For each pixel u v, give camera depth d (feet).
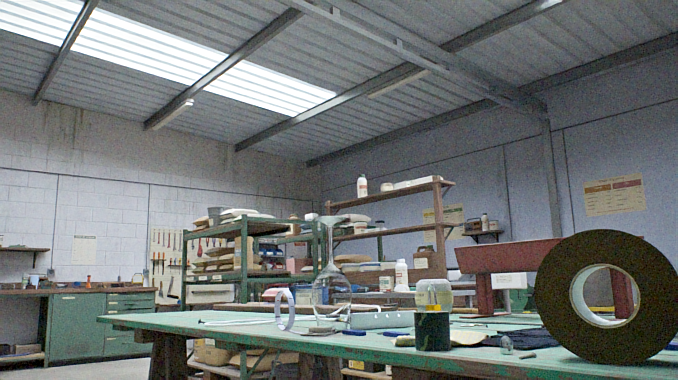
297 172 30.134
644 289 1.652
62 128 22.184
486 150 22.000
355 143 27.096
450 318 4.126
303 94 20.993
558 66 18.101
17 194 20.670
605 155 18.030
